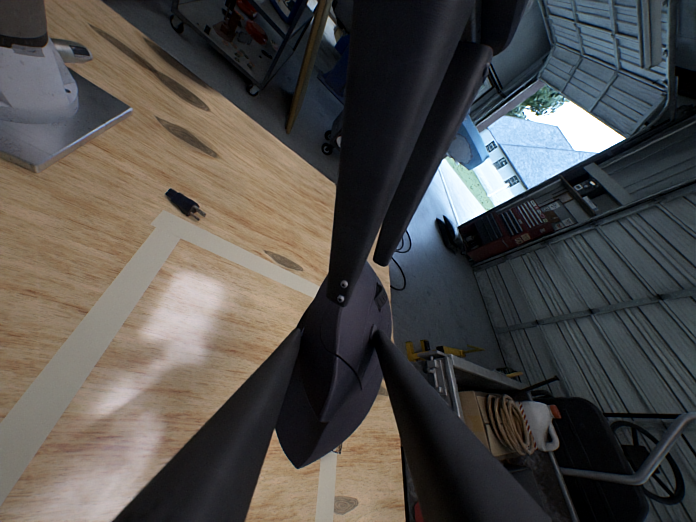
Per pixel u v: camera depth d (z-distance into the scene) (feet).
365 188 0.208
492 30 0.285
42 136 0.918
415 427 0.165
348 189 0.218
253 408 0.168
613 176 12.043
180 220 1.192
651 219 9.757
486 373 2.848
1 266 0.746
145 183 1.153
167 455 0.817
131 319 0.904
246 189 1.582
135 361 0.862
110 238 0.966
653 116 11.904
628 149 11.612
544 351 10.431
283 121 6.873
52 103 0.912
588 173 12.426
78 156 1.011
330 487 1.139
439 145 0.336
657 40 7.185
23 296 0.750
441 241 12.679
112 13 1.447
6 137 0.846
